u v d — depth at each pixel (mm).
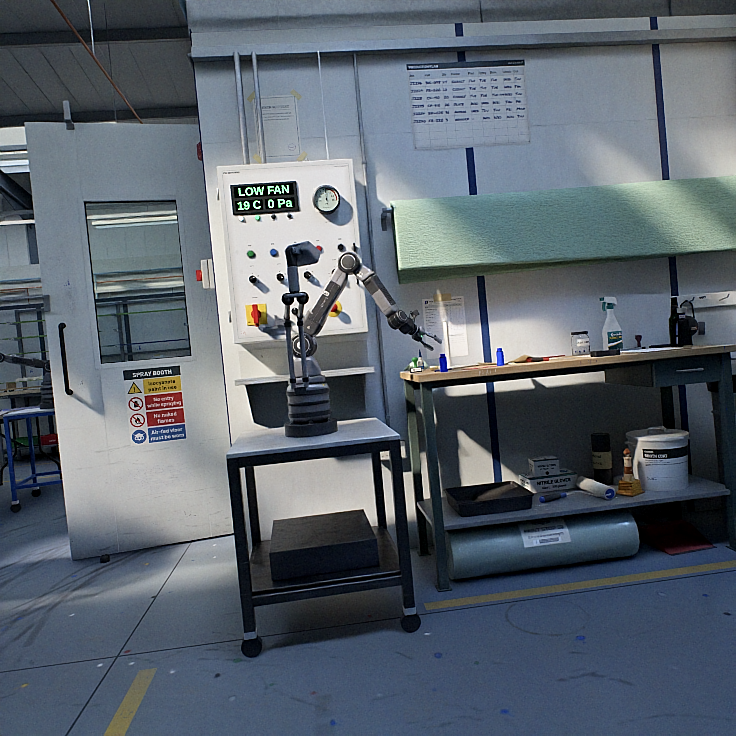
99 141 3152
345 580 1996
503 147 2881
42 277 3079
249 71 2748
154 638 2153
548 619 2024
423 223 2719
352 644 1976
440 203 2757
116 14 6231
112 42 6441
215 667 1907
